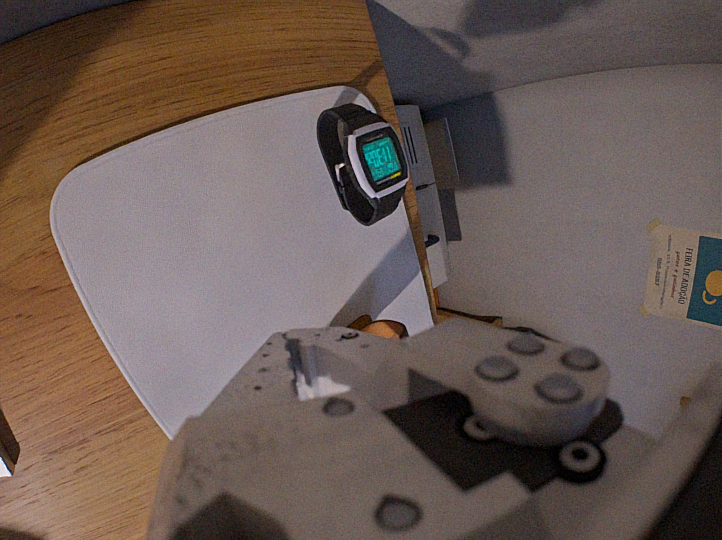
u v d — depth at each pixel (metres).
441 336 0.057
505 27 0.318
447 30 0.325
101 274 0.142
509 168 0.917
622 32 0.284
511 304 1.101
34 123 0.106
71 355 0.136
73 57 0.110
